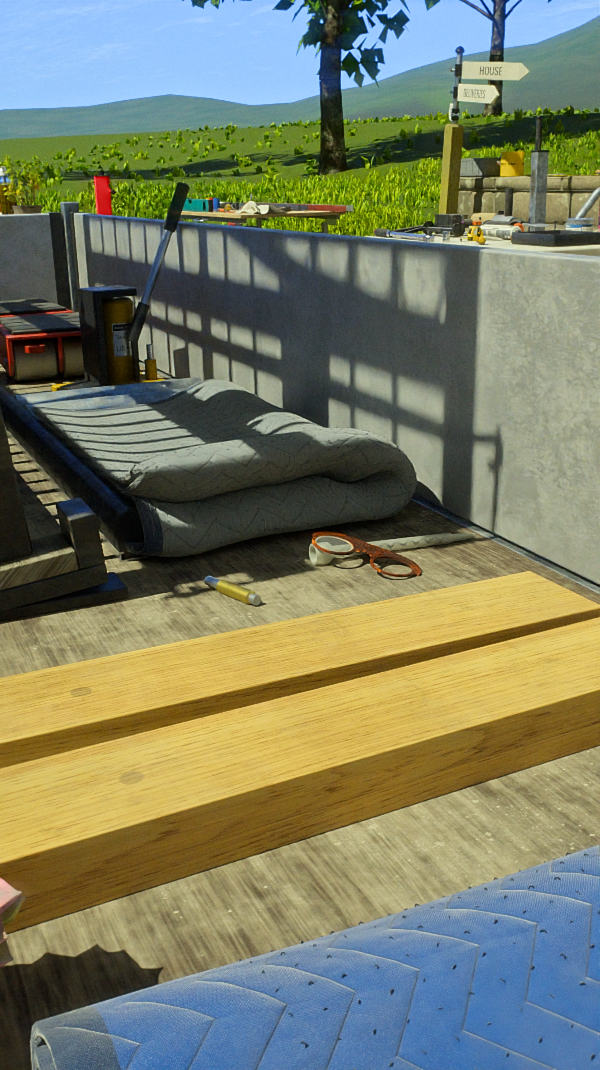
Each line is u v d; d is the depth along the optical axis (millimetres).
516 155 6804
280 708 705
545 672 747
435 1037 409
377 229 4296
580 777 700
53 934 565
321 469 1203
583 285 965
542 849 626
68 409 1679
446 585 1031
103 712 705
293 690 753
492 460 1140
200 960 544
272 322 1626
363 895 590
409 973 433
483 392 1136
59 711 708
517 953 443
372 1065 396
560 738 718
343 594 1014
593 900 473
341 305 1408
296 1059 391
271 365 1655
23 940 561
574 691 719
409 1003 420
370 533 1185
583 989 430
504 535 1141
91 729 695
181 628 946
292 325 1560
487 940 449
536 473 1072
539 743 710
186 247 1934
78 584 985
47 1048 415
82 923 573
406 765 661
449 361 1188
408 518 1234
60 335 2086
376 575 1061
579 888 481
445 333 1187
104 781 624
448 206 6997
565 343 1000
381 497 1205
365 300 1345
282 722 687
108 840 578
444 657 774
